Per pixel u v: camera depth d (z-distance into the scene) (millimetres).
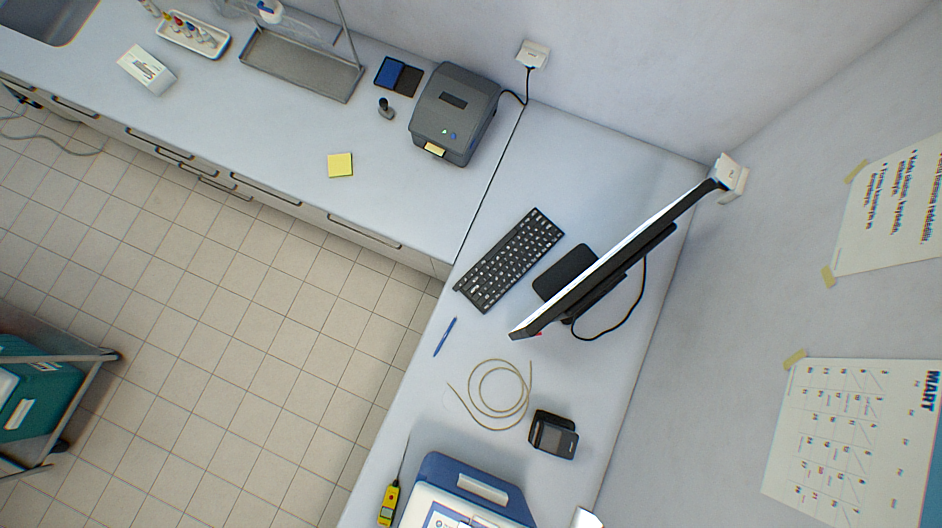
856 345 607
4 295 2241
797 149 952
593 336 1286
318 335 2177
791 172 937
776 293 819
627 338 1283
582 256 1324
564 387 1256
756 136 1168
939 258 544
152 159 2392
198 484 2037
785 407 681
